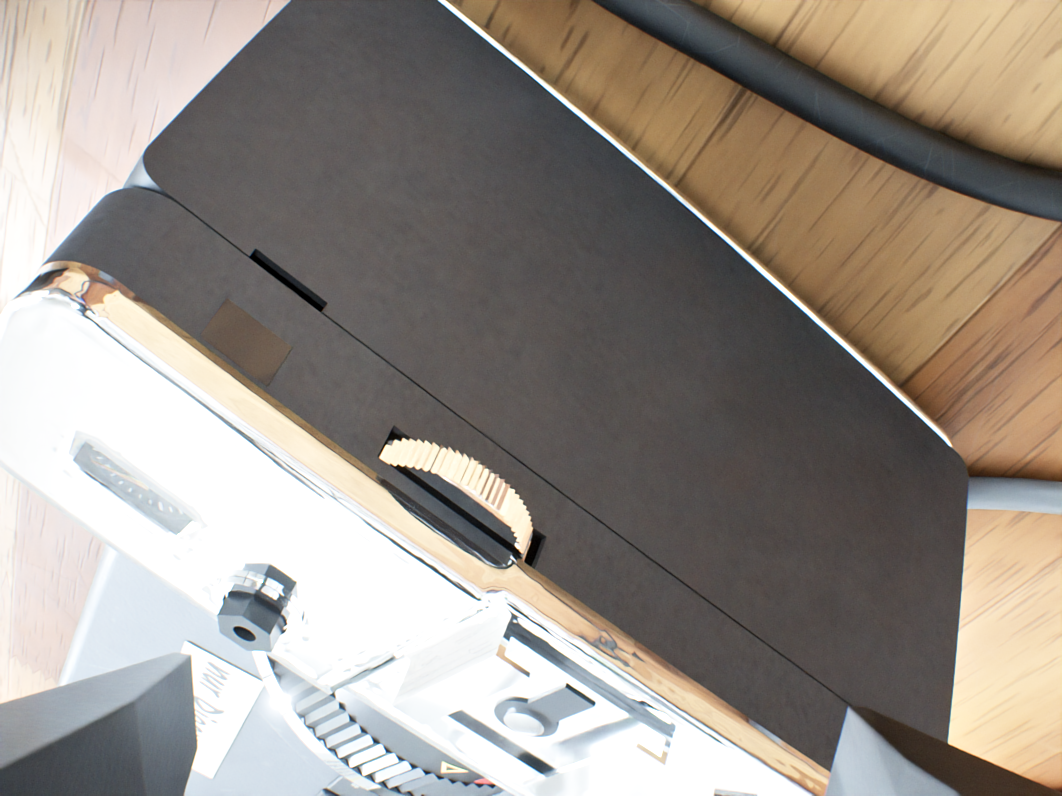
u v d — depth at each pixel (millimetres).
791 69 129
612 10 130
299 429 96
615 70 141
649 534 115
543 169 131
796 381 142
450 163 122
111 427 98
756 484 129
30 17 159
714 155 146
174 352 92
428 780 138
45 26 160
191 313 95
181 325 94
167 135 101
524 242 124
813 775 113
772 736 112
